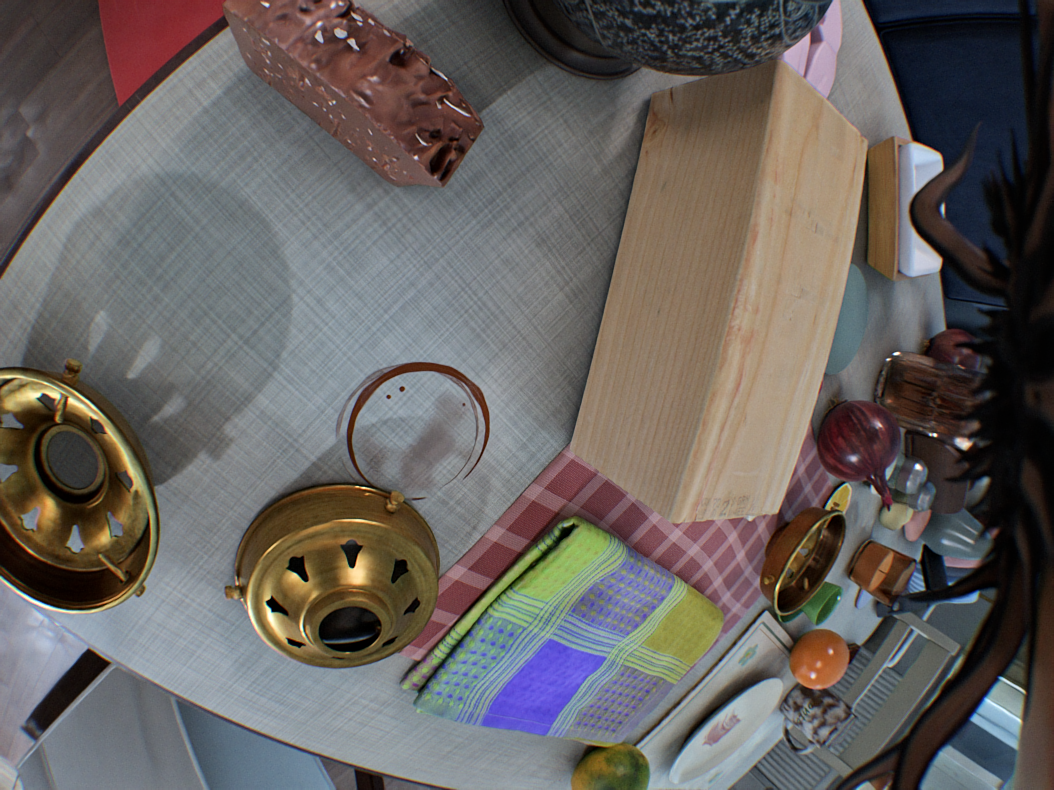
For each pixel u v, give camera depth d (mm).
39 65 487
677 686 423
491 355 243
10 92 469
